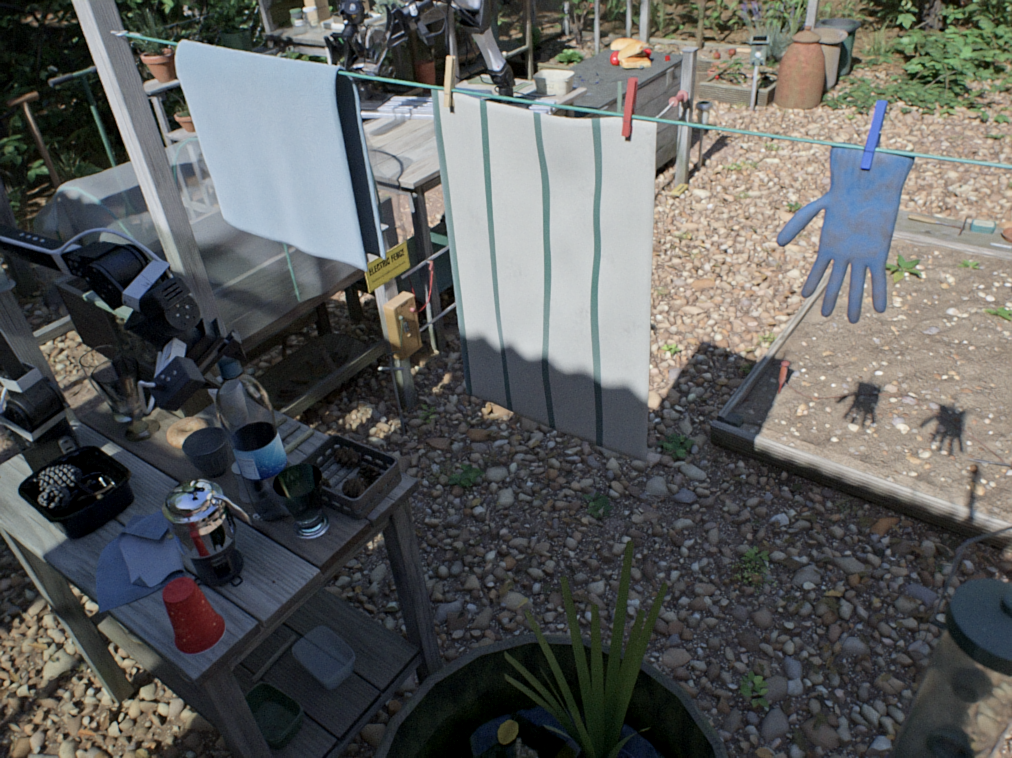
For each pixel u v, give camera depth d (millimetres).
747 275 3538
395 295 2665
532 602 2192
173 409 1118
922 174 4265
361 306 3433
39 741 1954
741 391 2680
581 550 2331
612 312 1228
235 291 2287
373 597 2226
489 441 2752
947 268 3285
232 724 1316
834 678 1931
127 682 2005
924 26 6403
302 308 2518
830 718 1850
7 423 1530
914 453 2436
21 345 1888
